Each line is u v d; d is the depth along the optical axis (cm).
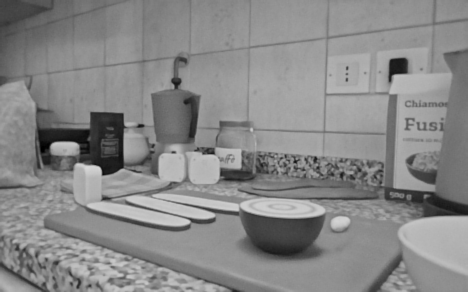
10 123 65.7
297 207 32.2
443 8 66.7
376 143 74.6
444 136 47.4
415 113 57.8
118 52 125.0
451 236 26.4
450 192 44.2
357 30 76.2
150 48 115.1
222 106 98.4
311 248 32.7
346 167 76.6
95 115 70.6
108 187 61.8
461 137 43.5
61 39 147.2
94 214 42.8
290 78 85.9
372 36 74.4
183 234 36.0
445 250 26.0
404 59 68.1
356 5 76.2
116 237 34.7
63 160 86.5
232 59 96.0
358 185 74.0
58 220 40.1
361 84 75.2
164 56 111.4
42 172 83.3
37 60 159.7
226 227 38.6
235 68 95.5
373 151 75.0
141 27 117.4
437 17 67.3
